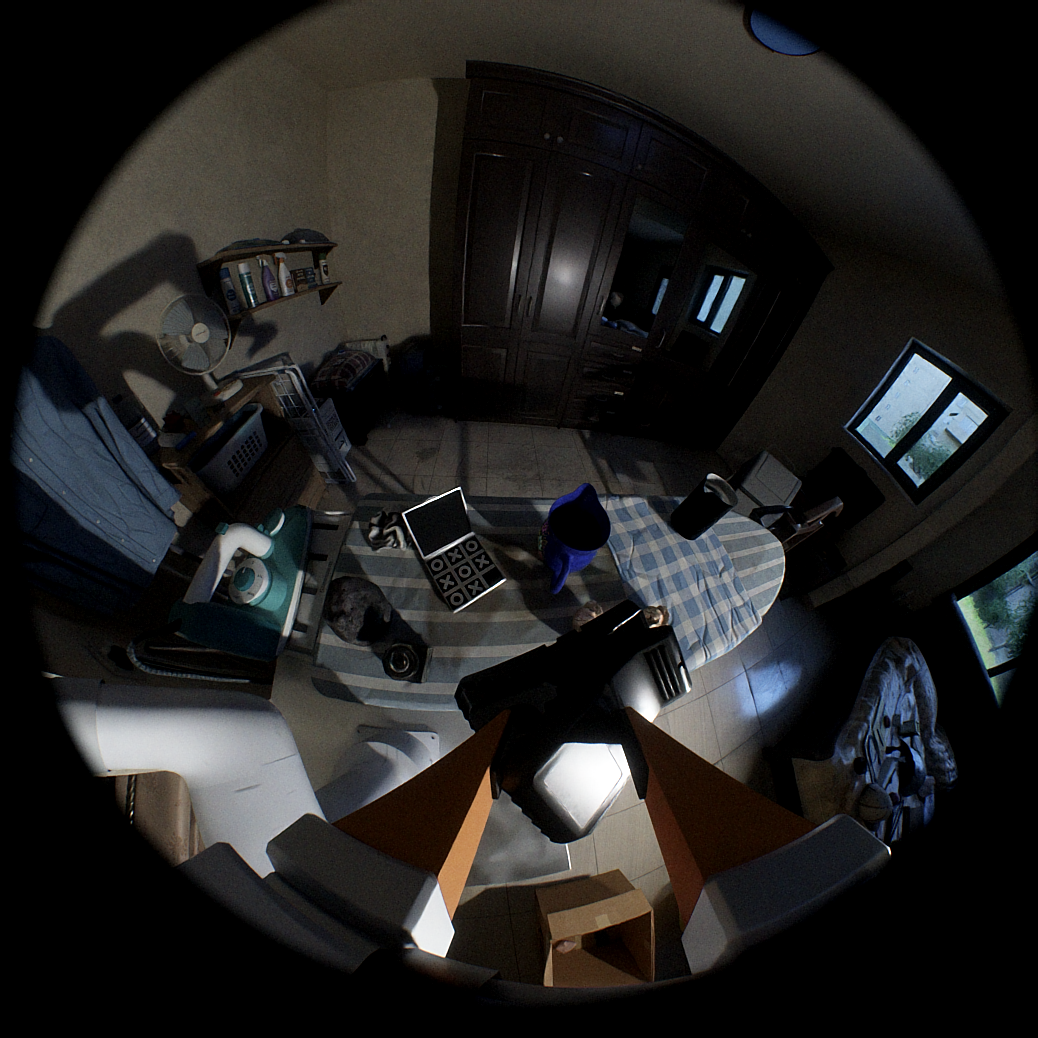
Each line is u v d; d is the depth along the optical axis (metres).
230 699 0.057
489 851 0.123
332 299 1.418
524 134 0.580
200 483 0.441
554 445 2.095
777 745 0.582
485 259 1.140
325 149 0.544
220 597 0.537
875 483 0.858
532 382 1.858
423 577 0.353
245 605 0.193
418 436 1.902
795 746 0.485
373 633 0.245
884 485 0.783
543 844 0.136
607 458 2.102
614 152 0.647
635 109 0.413
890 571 0.784
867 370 0.822
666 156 0.616
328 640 0.251
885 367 0.667
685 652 0.316
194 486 0.436
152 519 0.250
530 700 0.087
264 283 0.650
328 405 1.295
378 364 1.782
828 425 1.257
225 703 0.052
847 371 0.999
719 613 0.370
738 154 0.554
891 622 0.630
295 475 0.995
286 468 0.927
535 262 1.181
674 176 0.705
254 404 0.747
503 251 1.114
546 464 1.912
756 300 1.286
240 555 0.832
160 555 0.266
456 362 1.654
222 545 0.170
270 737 0.060
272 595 0.233
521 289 1.309
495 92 0.375
